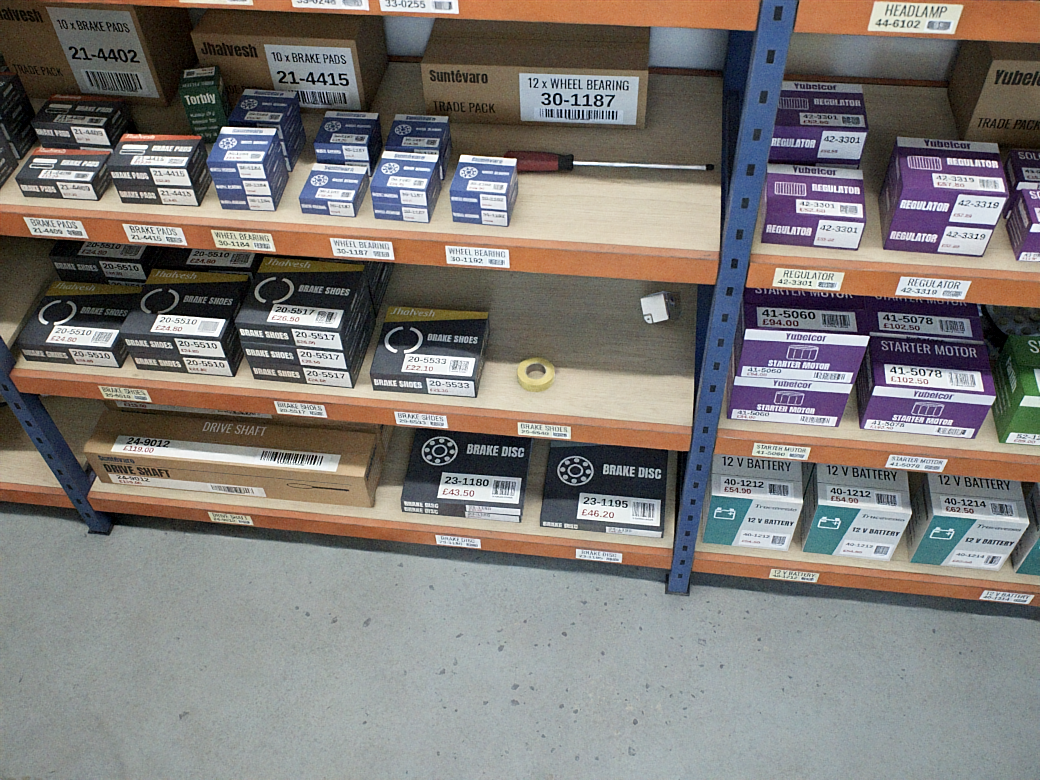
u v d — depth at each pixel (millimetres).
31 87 1602
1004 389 1567
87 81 1574
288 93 1455
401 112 1560
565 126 1520
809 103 1363
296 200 1430
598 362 1709
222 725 1839
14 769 1800
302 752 1802
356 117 1459
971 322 1597
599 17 1085
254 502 1997
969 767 1746
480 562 2042
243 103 1442
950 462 1568
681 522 1792
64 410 2168
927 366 1541
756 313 1479
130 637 1960
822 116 1343
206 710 1859
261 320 1606
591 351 1726
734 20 1066
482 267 1389
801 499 1770
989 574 1840
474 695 1860
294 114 1456
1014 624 1916
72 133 1462
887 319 1607
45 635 1968
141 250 1794
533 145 1495
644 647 1911
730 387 1600
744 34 1516
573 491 1960
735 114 1548
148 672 1911
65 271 1819
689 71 1605
